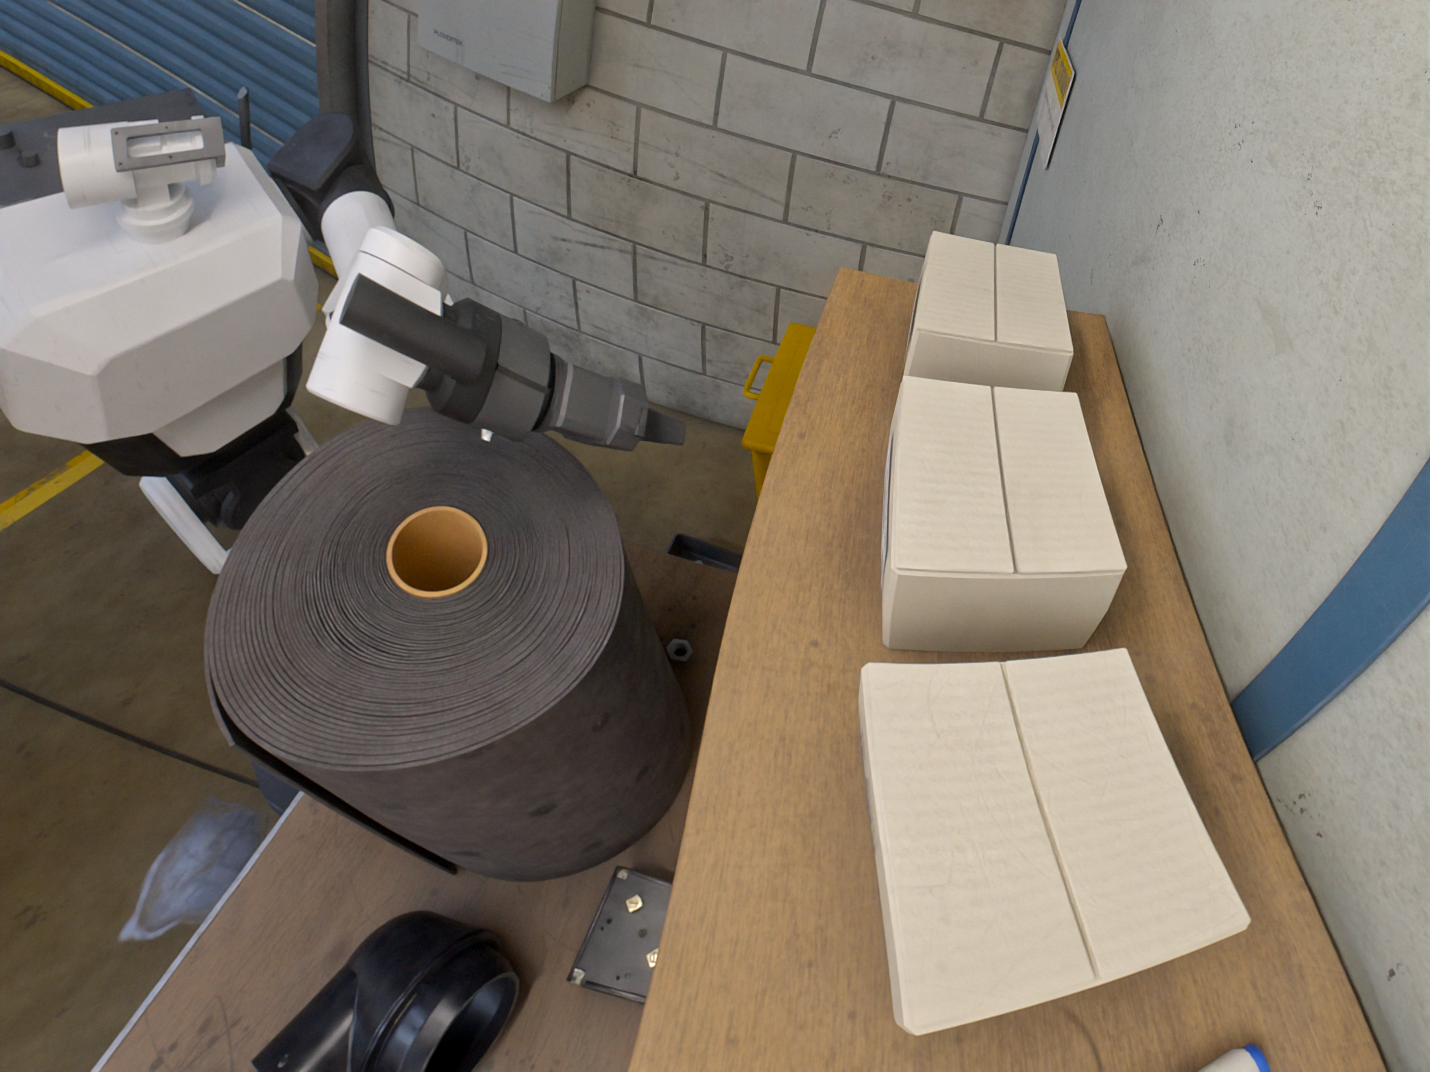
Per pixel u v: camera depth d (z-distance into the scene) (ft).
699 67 4.192
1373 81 1.053
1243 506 0.973
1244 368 1.139
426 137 3.346
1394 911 0.267
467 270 3.631
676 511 3.520
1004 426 0.956
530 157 3.788
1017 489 0.825
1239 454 1.048
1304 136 1.209
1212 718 0.662
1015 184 4.970
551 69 3.337
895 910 0.173
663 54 4.079
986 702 0.453
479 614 0.462
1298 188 1.173
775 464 0.902
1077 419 1.037
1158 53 2.264
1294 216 1.156
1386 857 0.338
